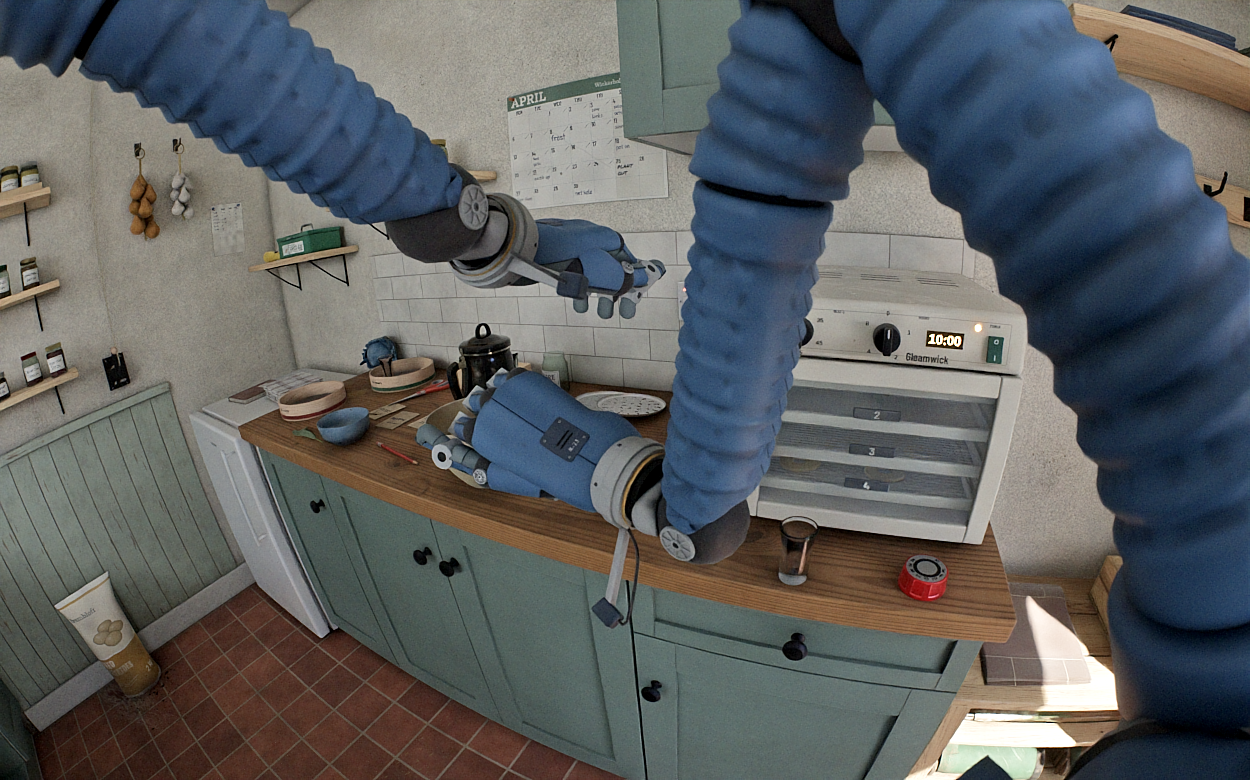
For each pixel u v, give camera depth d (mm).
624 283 540
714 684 698
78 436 1009
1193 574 89
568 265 480
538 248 439
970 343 474
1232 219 485
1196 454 90
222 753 908
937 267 847
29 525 788
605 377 1247
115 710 871
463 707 1258
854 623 506
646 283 587
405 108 1240
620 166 1052
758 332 282
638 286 574
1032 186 118
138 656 1022
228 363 1614
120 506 1162
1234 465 77
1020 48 108
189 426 1461
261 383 1610
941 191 161
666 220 1055
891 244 873
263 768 910
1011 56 110
